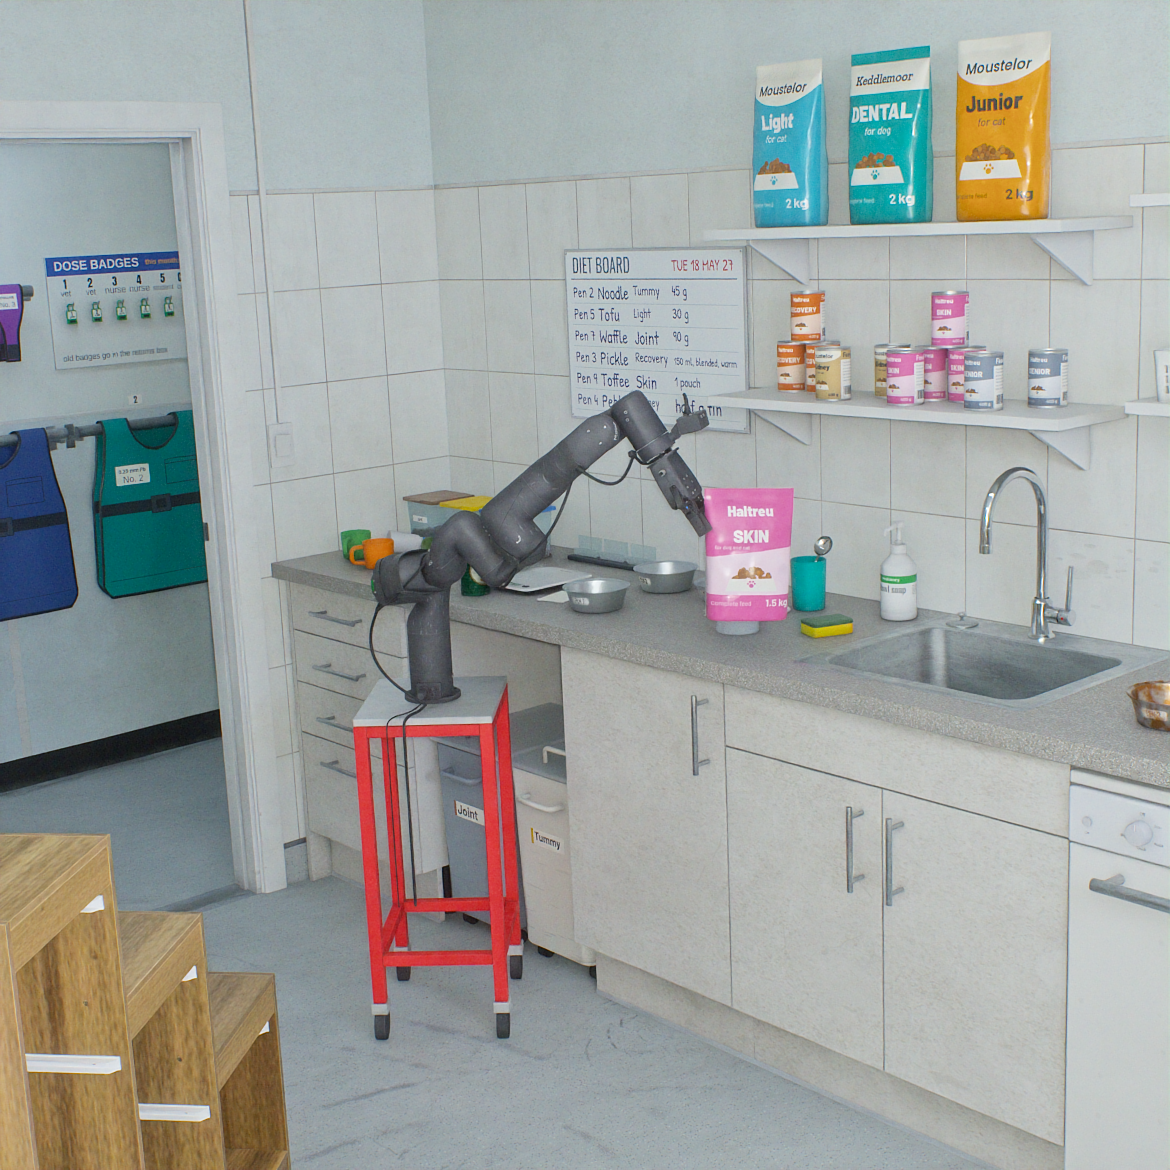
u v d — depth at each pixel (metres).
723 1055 3.761
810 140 3.640
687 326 4.199
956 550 3.734
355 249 4.722
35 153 5.553
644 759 3.716
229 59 4.400
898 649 3.583
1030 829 2.993
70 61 4.126
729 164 4.030
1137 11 3.216
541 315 4.616
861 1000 3.361
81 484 5.802
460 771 4.340
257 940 4.474
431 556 3.577
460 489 5.013
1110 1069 2.939
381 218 4.764
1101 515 3.454
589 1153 3.394
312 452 4.714
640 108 4.213
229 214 4.438
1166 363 3.042
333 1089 3.688
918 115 3.436
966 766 3.072
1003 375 3.569
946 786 3.113
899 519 3.835
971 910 3.119
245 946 4.440
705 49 4.025
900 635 3.588
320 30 4.564
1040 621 3.491
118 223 5.771
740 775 3.504
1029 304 3.494
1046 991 3.026
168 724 6.134
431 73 4.788
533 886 4.205
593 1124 3.501
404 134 4.780
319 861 4.865
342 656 4.543
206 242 4.422
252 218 4.501
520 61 4.507
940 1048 3.231
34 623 5.755
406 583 3.648
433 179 4.862
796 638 3.605
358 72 4.657
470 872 4.396
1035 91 3.239
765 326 4.031
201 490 4.631
